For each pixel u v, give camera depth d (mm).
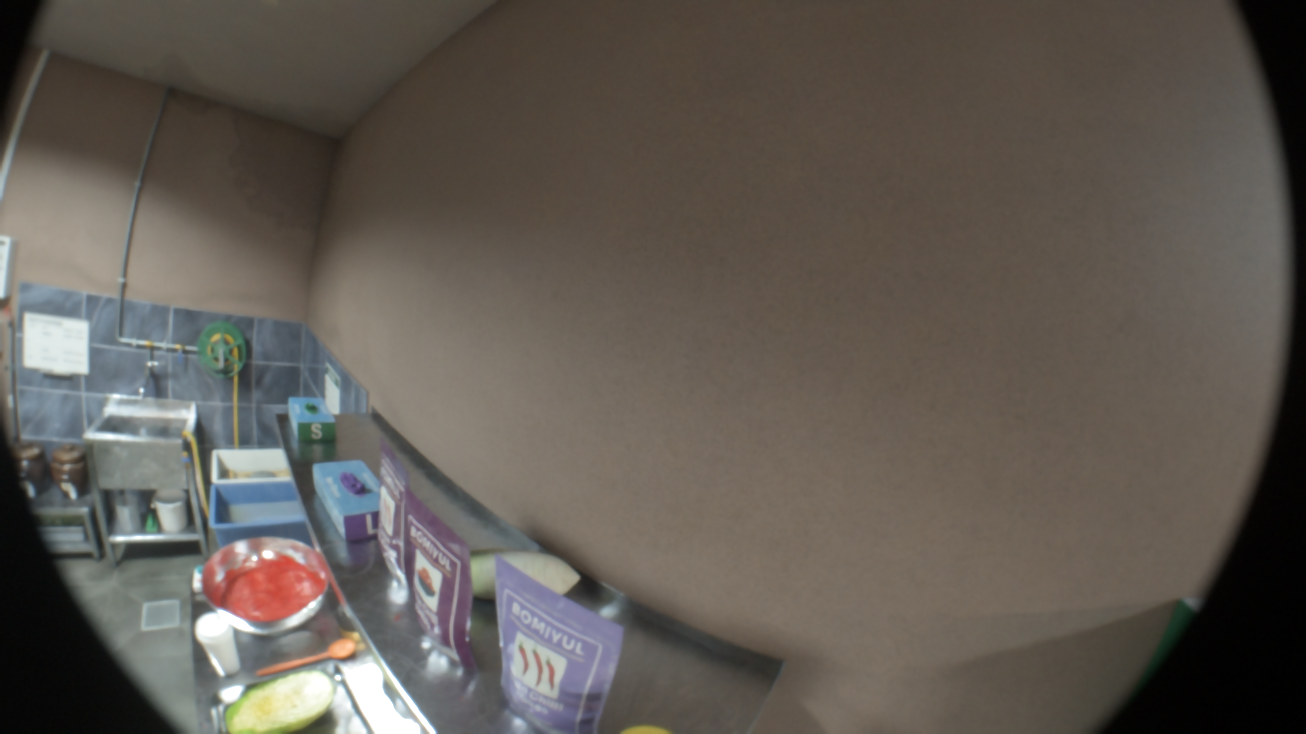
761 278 456
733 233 485
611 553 506
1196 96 138
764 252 458
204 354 1456
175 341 1324
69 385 691
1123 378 194
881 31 395
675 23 593
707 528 435
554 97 741
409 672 257
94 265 881
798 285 429
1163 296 174
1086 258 238
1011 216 295
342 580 367
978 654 203
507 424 674
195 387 1411
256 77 1303
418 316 939
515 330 693
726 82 521
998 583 223
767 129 476
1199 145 142
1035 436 246
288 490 1308
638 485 502
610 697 289
